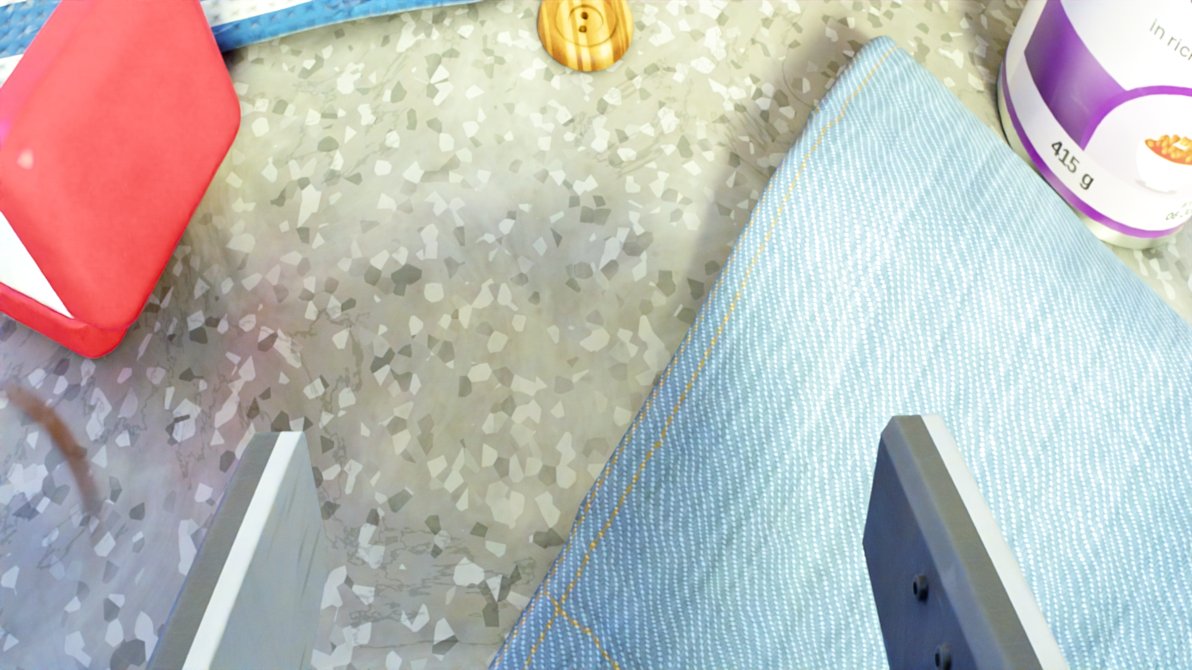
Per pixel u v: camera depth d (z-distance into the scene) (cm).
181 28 19.0
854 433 20.5
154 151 18.8
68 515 19.2
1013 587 9.5
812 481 20.3
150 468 19.9
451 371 21.6
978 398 20.1
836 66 27.2
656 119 25.6
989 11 29.1
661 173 24.8
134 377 20.9
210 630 9.2
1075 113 23.5
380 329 22.0
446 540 19.8
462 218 23.6
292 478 11.7
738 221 24.3
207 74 20.1
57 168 16.2
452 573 19.5
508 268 23.0
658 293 23.1
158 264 19.6
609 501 20.0
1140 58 21.1
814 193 21.5
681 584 19.2
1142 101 21.7
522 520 20.2
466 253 23.1
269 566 10.8
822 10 28.3
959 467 11.3
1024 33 25.3
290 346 21.6
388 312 22.2
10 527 18.9
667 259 23.5
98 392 20.6
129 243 18.5
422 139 24.6
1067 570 18.8
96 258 17.7
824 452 20.5
